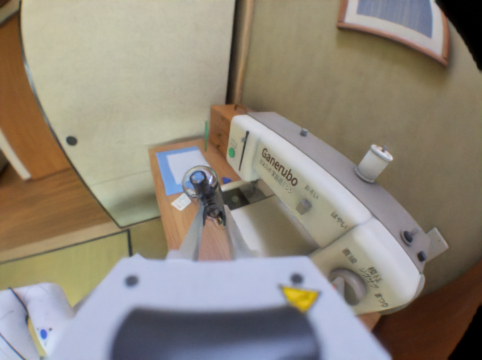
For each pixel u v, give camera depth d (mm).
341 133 368
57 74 356
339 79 313
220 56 588
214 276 57
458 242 102
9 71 533
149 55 480
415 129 187
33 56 250
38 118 1036
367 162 153
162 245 1079
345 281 122
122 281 51
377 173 148
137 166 828
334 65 306
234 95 758
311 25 296
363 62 235
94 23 301
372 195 147
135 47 436
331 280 139
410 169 220
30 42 203
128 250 1021
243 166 298
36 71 296
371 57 211
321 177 167
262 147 242
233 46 568
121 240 1068
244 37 531
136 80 530
